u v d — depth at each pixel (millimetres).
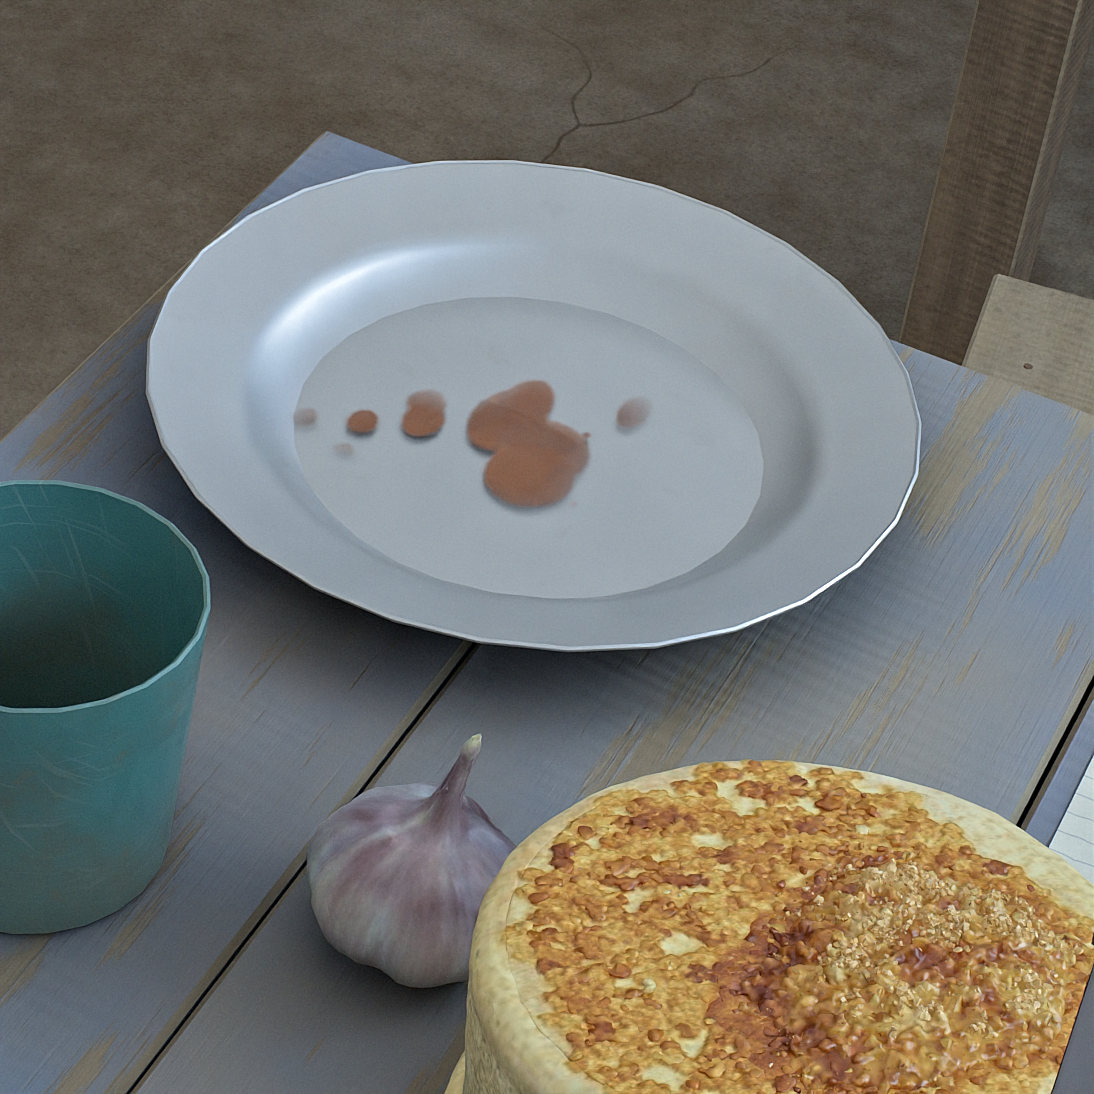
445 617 898
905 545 986
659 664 930
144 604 834
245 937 831
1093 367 1557
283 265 1022
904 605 964
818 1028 670
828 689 931
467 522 963
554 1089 659
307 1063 799
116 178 2342
